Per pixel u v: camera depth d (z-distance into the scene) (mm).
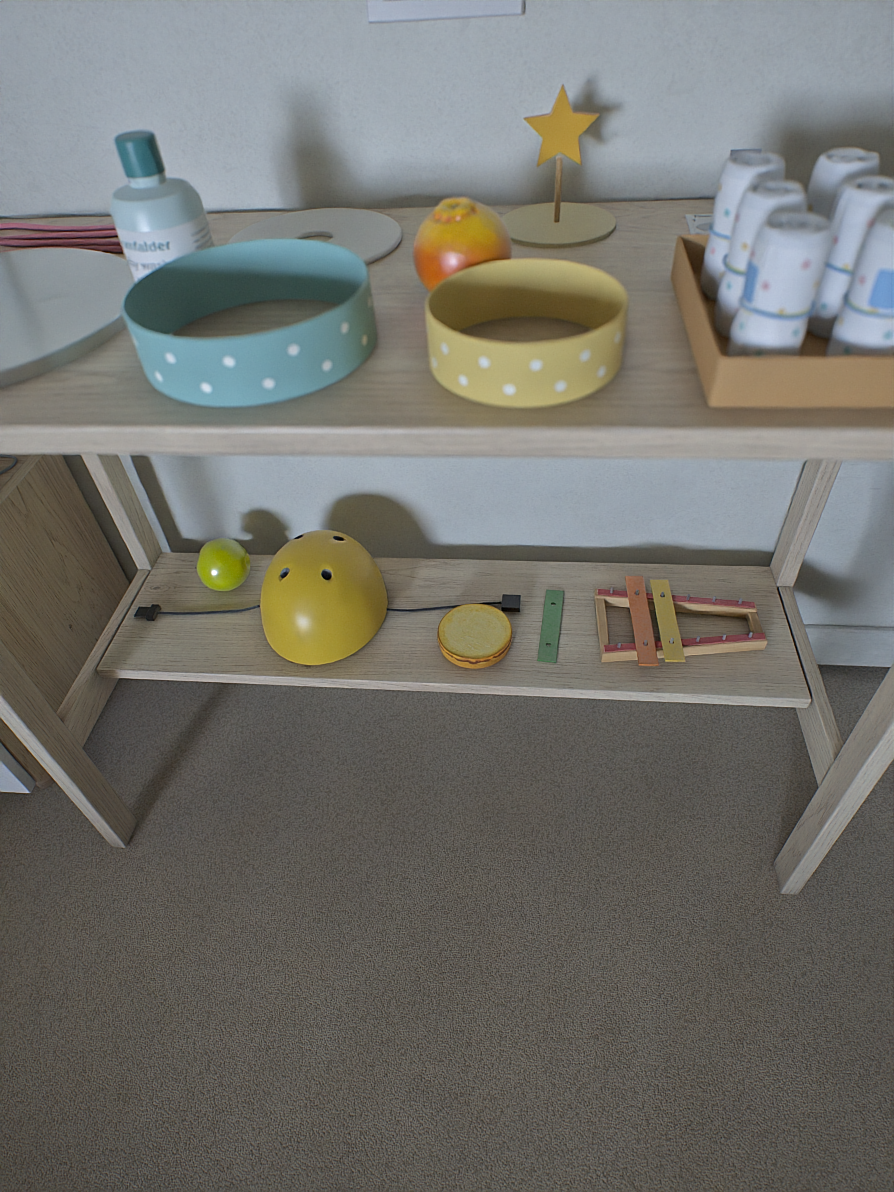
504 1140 808
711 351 462
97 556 1163
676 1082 837
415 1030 889
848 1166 776
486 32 681
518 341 549
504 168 760
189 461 1078
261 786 1141
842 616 1178
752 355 466
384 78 714
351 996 920
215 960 960
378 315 595
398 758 1163
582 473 1026
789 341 455
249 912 1002
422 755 1164
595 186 764
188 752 1193
